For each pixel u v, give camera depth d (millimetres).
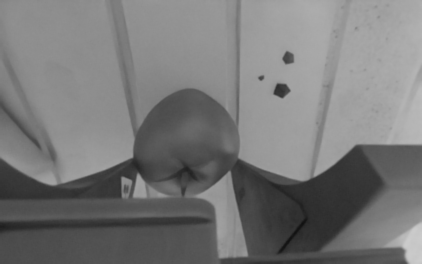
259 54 151
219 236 232
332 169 57
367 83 167
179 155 119
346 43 153
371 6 143
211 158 120
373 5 143
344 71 162
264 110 171
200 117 119
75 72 147
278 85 161
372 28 149
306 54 154
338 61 158
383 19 147
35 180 56
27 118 158
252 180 115
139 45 143
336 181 56
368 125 185
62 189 67
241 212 137
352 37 151
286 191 82
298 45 151
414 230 258
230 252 251
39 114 161
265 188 98
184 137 115
